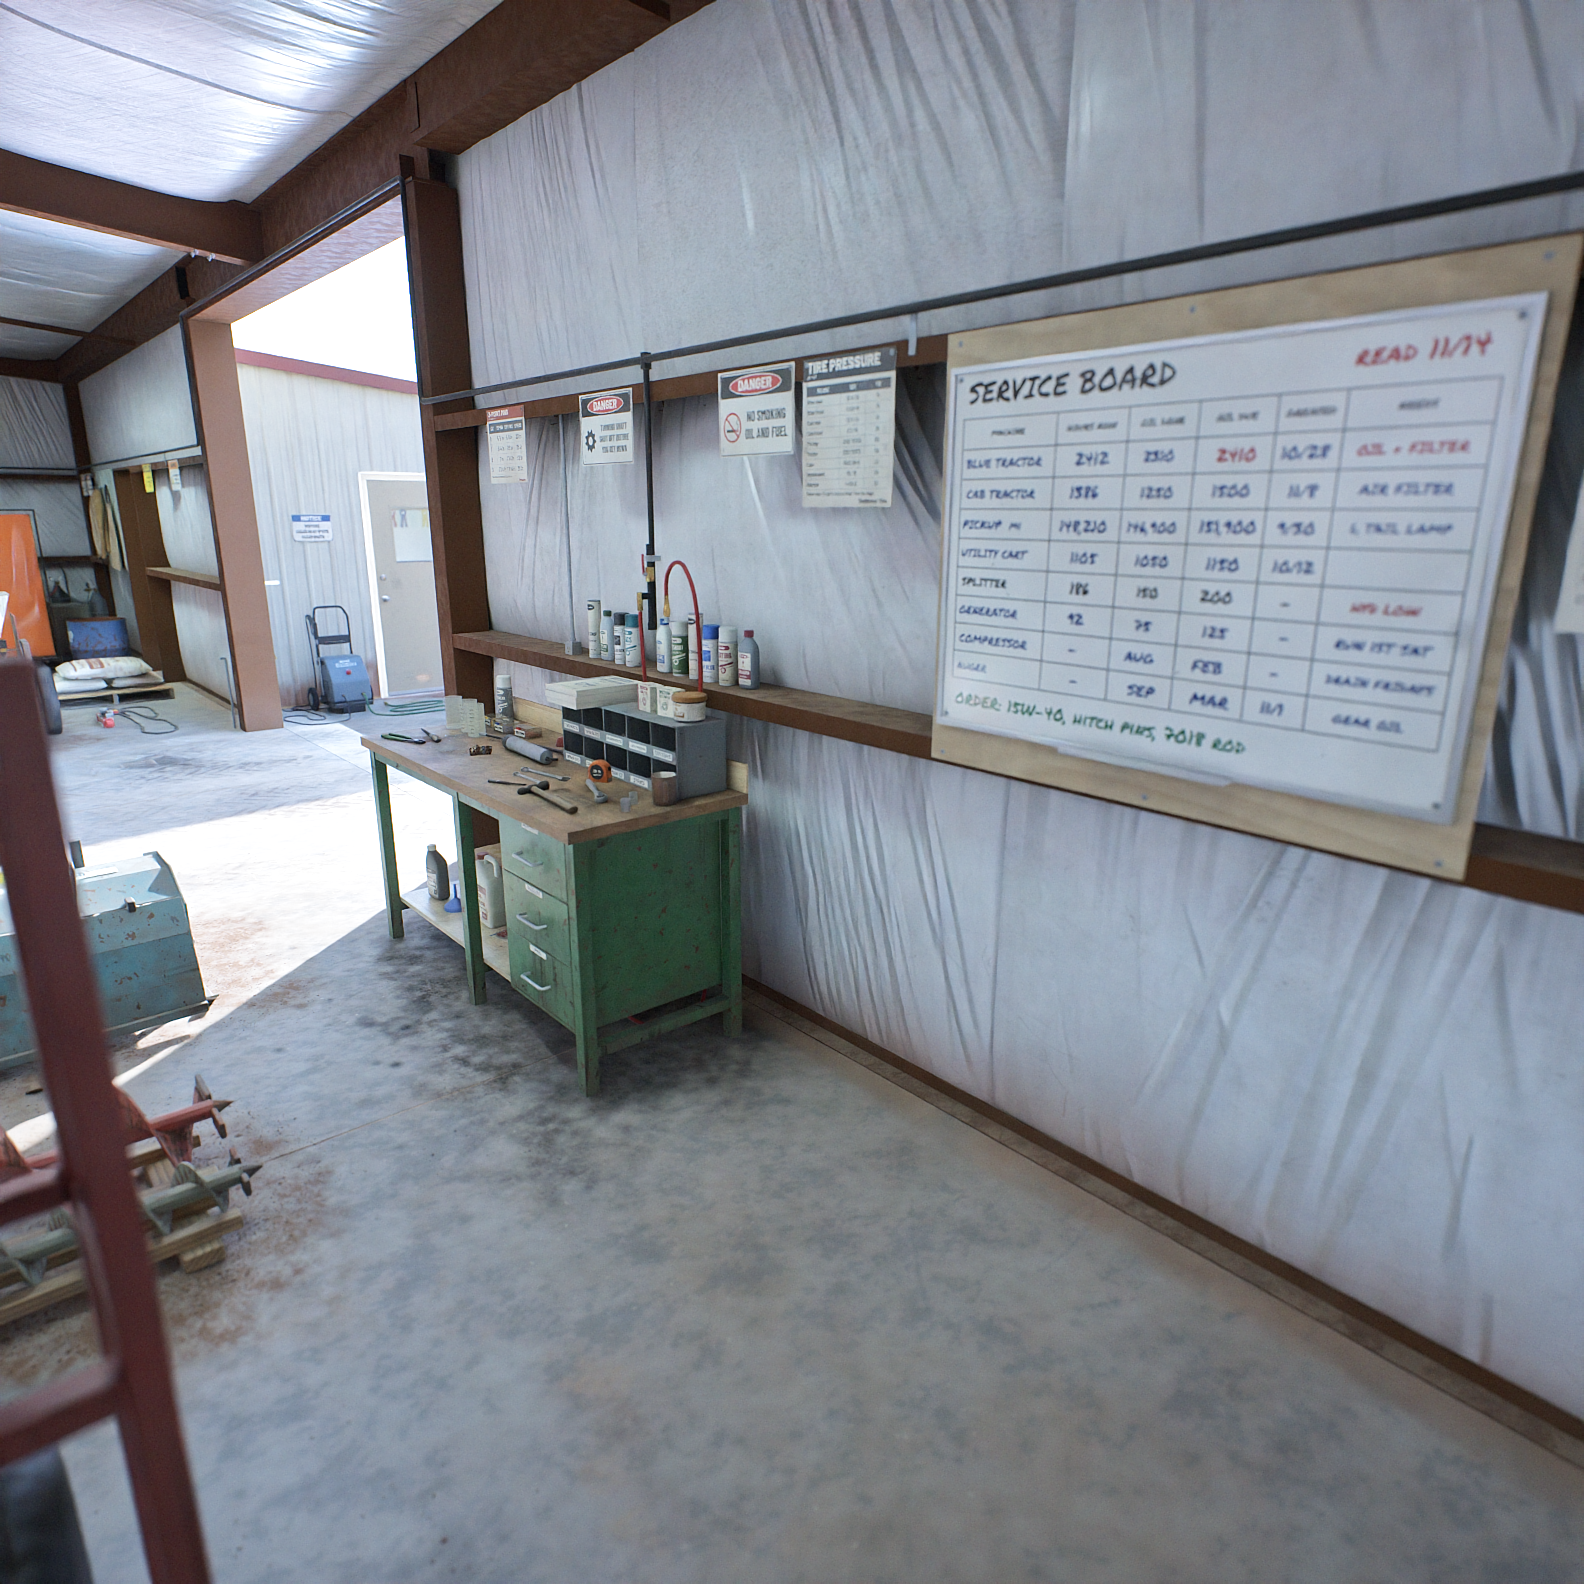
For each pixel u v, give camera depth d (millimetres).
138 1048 3582
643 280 3749
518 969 3523
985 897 3012
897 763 3195
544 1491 1969
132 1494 1397
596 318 4018
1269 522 1994
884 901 3339
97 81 4539
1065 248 2473
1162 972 2596
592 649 4270
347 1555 1848
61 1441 946
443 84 4207
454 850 5672
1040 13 2412
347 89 4545
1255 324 1963
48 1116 3180
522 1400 2170
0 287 8748
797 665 3492
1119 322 2169
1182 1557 1848
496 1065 3478
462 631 5116
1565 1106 1977
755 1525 1904
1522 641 1901
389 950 4384
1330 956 2273
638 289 3793
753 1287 2487
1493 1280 2133
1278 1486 1982
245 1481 1988
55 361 12860
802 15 2964
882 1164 2956
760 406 3082
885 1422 2120
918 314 2853
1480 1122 2099
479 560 5099
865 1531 1893
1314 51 1993
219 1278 2512
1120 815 2629
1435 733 1838
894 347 2654
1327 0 1961
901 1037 3410
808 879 3608
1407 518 1814
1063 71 2397
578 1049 3271
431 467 4926
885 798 3261
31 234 7109
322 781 7105
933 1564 1834
